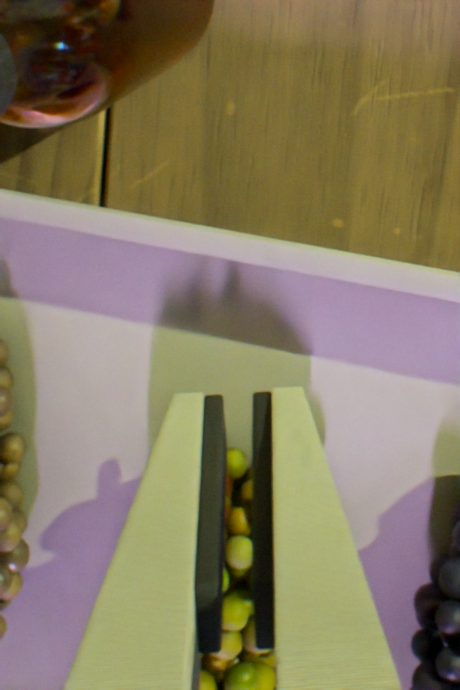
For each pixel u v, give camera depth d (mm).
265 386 701
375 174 671
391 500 701
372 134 667
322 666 132
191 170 688
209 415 172
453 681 655
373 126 666
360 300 682
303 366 695
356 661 132
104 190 706
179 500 156
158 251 696
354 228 679
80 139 696
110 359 714
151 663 132
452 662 653
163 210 696
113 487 729
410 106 661
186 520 152
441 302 674
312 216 682
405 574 708
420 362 683
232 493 707
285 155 678
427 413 687
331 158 674
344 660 132
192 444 166
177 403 174
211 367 704
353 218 678
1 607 737
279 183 681
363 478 701
